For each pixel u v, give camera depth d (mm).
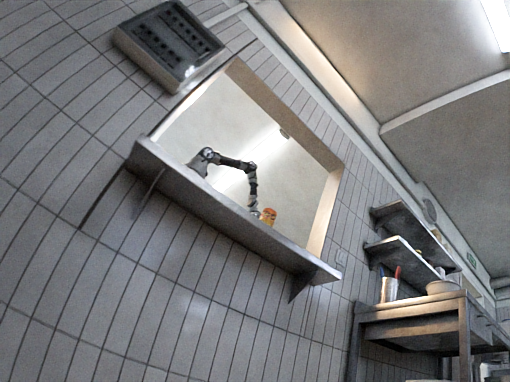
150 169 695
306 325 1293
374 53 1974
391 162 2600
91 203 566
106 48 581
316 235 1621
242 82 1329
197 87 971
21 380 287
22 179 364
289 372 1125
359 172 2058
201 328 840
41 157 416
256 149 2796
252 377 962
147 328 668
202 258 910
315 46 1883
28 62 328
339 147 1899
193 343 797
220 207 868
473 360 2495
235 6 1162
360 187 2023
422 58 2001
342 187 1828
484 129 2369
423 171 2862
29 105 361
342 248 1685
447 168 2807
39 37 339
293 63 1613
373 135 2408
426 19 1722
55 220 457
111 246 614
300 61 1633
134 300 651
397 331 1444
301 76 1668
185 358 755
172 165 697
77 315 479
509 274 5139
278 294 1196
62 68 442
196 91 963
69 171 502
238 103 2320
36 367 335
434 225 3197
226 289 973
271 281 1179
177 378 707
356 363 1435
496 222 3812
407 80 2179
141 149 621
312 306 1360
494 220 3777
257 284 1110
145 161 664
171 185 765
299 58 1619
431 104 2297
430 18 1714
